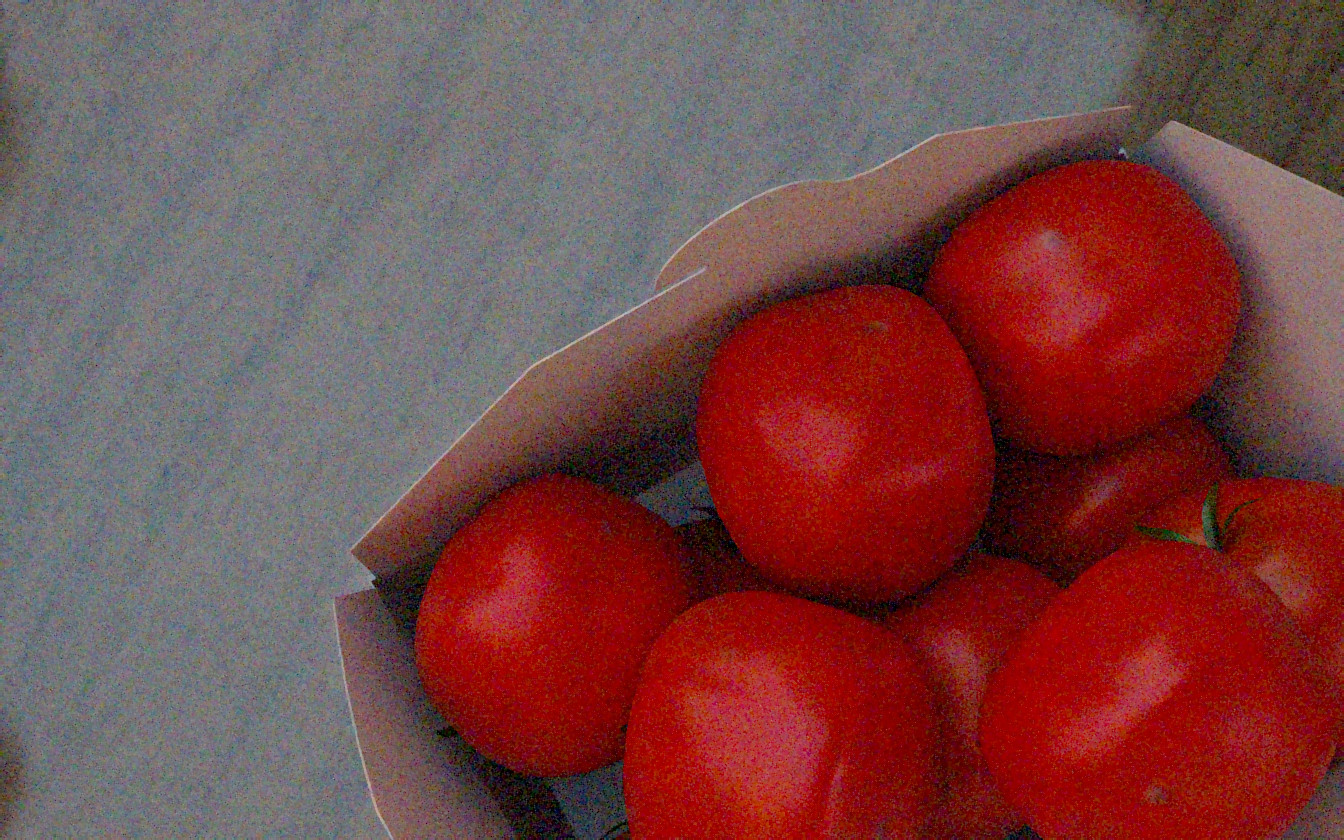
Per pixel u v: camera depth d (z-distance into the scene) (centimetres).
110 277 59.7
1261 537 49.0
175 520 59.1
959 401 47.8
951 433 47.4
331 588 59.0
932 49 60.6
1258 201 49.8
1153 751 43.3
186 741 58.6
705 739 45.1
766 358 47.9
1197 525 50.5
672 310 47.7
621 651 48.3
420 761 49.5
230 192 60.0
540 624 48.0
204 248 59.8
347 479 59.3
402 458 59.4
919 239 51.8
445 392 59.5
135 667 58.8
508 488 51.3
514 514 49.2
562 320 59.8
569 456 52.4
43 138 60.0
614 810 58.6
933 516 47.6
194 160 60.0
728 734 44.9
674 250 60.0
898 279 53.6
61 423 59.3
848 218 48.4
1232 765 43.4
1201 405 57.0
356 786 58.6
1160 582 44.5
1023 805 45.0
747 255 47.2
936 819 49.9
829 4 60.6
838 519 47.0
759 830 44.6
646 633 48.5
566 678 48.2
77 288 59.7
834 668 45.1
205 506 59.2
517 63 60.4
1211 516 50.2
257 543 59.1
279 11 60.4
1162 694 43.1
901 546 47.8
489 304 59.8
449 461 48.6
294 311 59.7
